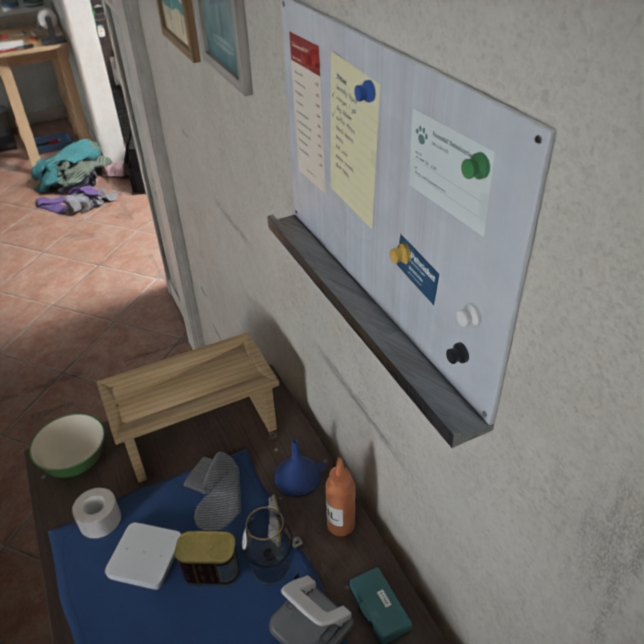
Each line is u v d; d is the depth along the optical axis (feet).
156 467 4.367
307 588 3.509
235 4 3.481
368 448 3.873
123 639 3.465
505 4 1.737
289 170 3.656
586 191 1.677
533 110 1.763
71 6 11.712
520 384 2.217
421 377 2.656
